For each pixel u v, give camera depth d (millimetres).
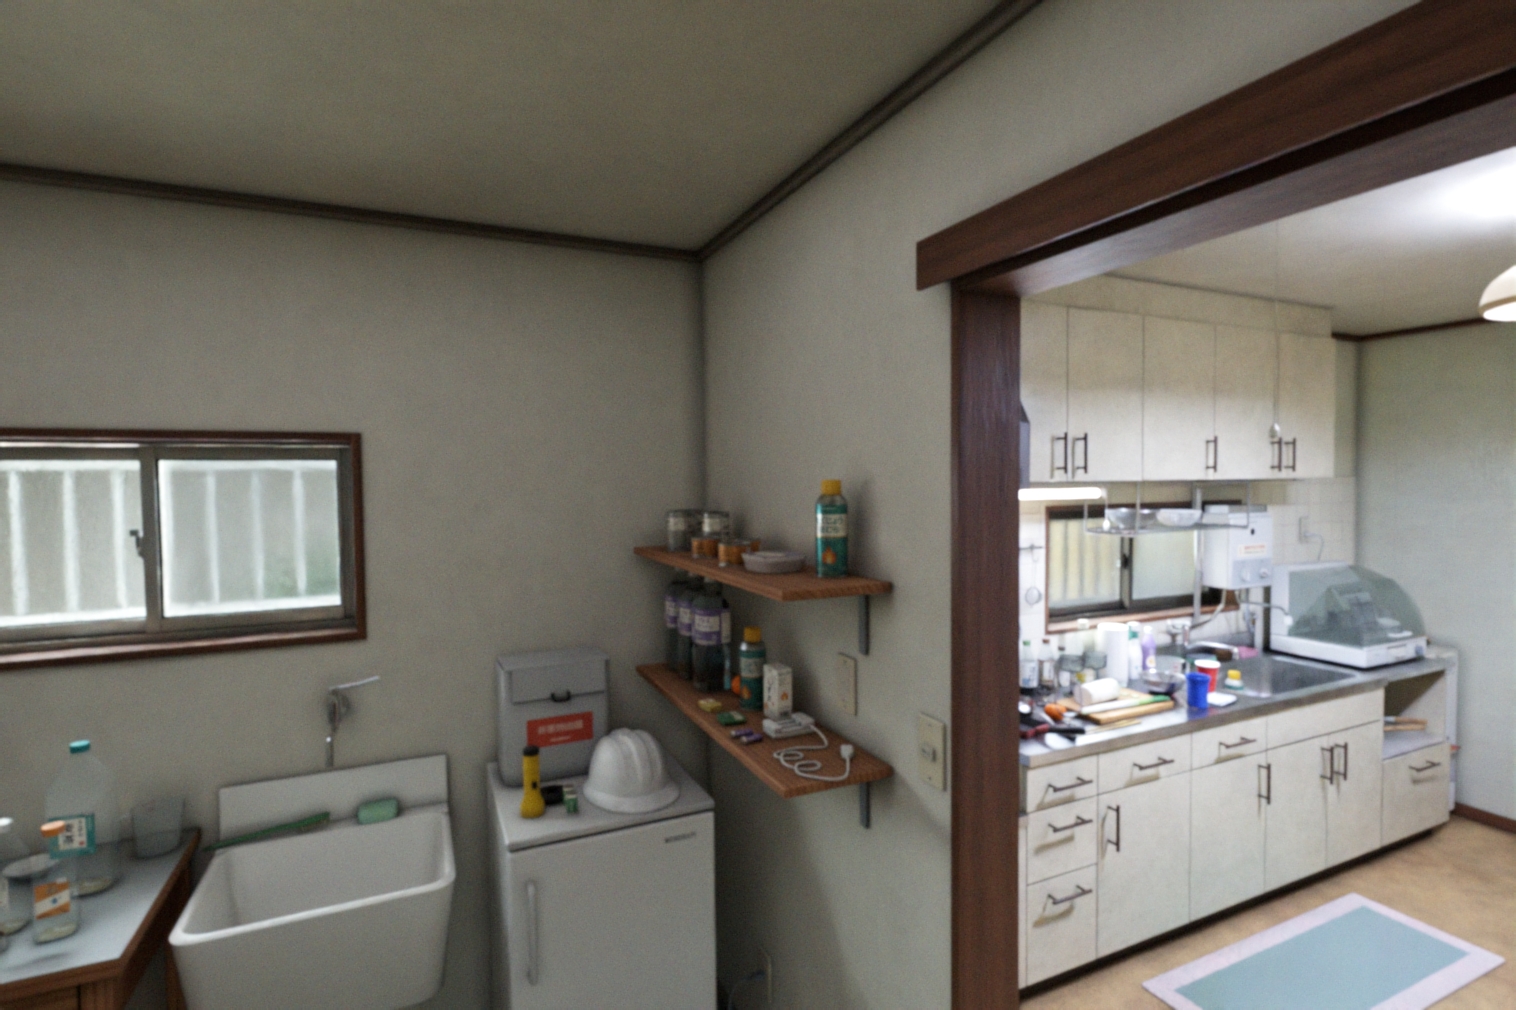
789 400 1810
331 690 1866
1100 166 909
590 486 2212
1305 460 3127
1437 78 610
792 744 1570
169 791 1804
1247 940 2604
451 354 2041
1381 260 2485
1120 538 3363
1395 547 3757
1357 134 709
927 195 1311
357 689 1968
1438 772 3273
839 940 1654
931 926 1351
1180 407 2786
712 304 2257
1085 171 929
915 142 1338
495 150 1593
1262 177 789
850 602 1577
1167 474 2767
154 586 1853
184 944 1435
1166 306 2767
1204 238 972
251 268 1843
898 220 1390
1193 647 3346
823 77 1315
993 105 1158
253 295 1846
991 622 1280
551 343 2153
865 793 1526
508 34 1179
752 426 2012
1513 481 3347
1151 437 2724
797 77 1314
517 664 1925
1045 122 1065
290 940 1511
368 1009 1596
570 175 1727
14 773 1682
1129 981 2411
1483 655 3456
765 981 2005
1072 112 1021
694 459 2348
